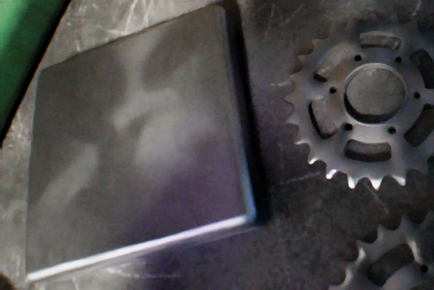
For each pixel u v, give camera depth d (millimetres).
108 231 128
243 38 175
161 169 136
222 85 149
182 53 156
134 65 156
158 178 135
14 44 164
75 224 130
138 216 130
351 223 139
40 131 147
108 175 137
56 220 131
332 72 159
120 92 151
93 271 134
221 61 153
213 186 132
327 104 154
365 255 130
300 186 146
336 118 151
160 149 140
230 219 127
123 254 125
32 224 131
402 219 134
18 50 166
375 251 130
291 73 165
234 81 154
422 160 142
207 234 127
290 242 137
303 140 149
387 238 132
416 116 149
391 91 158
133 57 158
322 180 146
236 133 141
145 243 126
